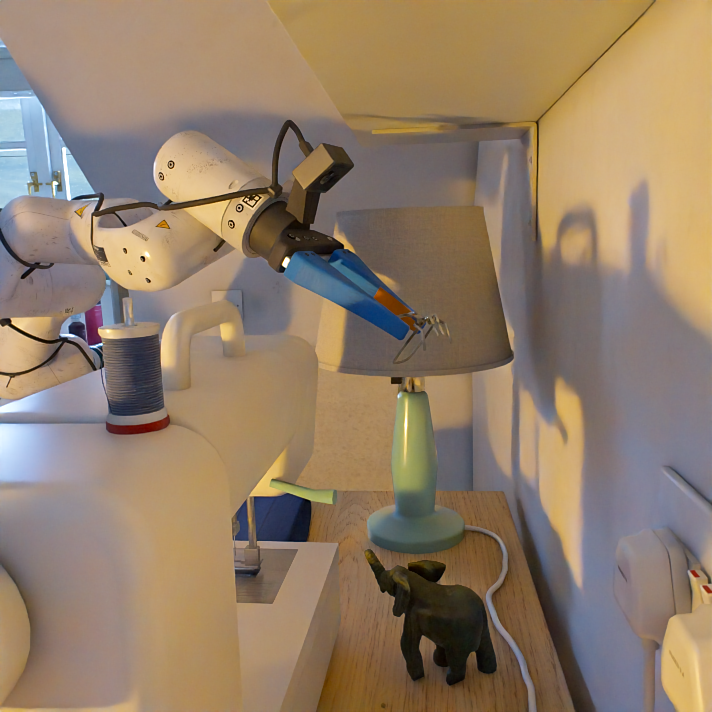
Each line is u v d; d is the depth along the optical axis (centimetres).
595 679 54.6
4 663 22.5
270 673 45.1
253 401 40.5
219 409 36.0
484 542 82.9
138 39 134.9
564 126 62.4
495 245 121.8
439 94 59.7
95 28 133.3
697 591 30.6
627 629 45.5
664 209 37.1
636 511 42.9
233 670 32.8
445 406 188.1
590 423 54.2
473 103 64.2
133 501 24.7
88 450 28.3
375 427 191.1
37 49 137.9
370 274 66.7
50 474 25.5
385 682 57.6
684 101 34.3
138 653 24.5
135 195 172.8
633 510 43.5
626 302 44.1
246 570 59.5
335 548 62.8
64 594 24.2
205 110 149.0
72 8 130.0
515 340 97.3
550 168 69.3
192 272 73.1
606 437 49.5
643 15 40.4
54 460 27.2
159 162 67.5
